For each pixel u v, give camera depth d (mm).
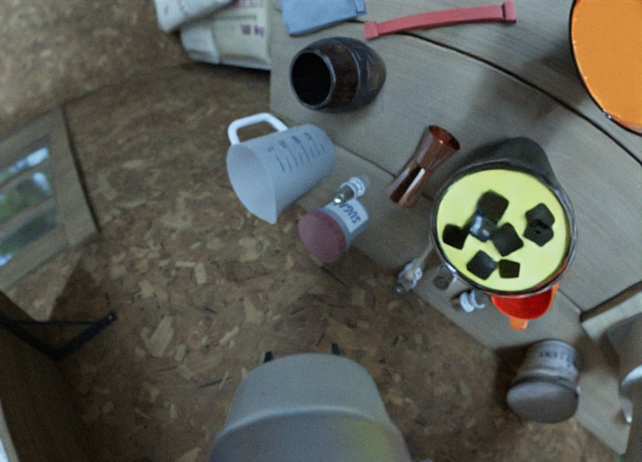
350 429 67
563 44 140
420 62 255
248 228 518
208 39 1066
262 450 59
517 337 328
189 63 1400
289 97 426
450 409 319
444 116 271
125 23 969
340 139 400
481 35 193
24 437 118
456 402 326
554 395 224
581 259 217
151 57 1209
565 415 216
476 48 205
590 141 165
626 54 56
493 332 359
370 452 59
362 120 354
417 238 390
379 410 94
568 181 200
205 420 286
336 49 224
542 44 156
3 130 754
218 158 674
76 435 205
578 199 198
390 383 345
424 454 276
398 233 413
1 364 149
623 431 187
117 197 538
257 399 98
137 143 704
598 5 53
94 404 263
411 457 274
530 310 256
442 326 414
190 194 569
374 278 470
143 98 966
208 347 354
